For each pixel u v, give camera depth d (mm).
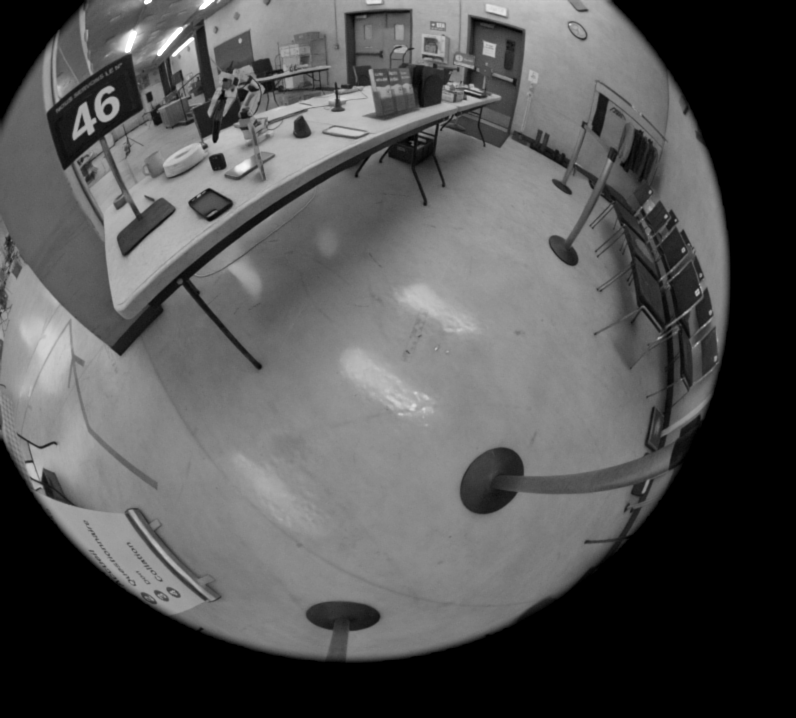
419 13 2327
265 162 654
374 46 3566
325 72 4513
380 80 771
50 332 1018
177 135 3971
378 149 868
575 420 710
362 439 835
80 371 880
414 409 899
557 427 722
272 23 3848
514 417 811
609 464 431
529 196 1853
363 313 1189
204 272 1387
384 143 876
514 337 1053
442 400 911
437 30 2465
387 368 1018
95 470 479
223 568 361
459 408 880
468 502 598
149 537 312
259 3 3307
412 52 3107
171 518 490
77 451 491
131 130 9530
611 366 817
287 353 1073
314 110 1022
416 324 1140
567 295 1174
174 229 491
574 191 2053
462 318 1144
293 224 1610
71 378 823
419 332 1114
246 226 595
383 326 1143
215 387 960
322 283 1306
